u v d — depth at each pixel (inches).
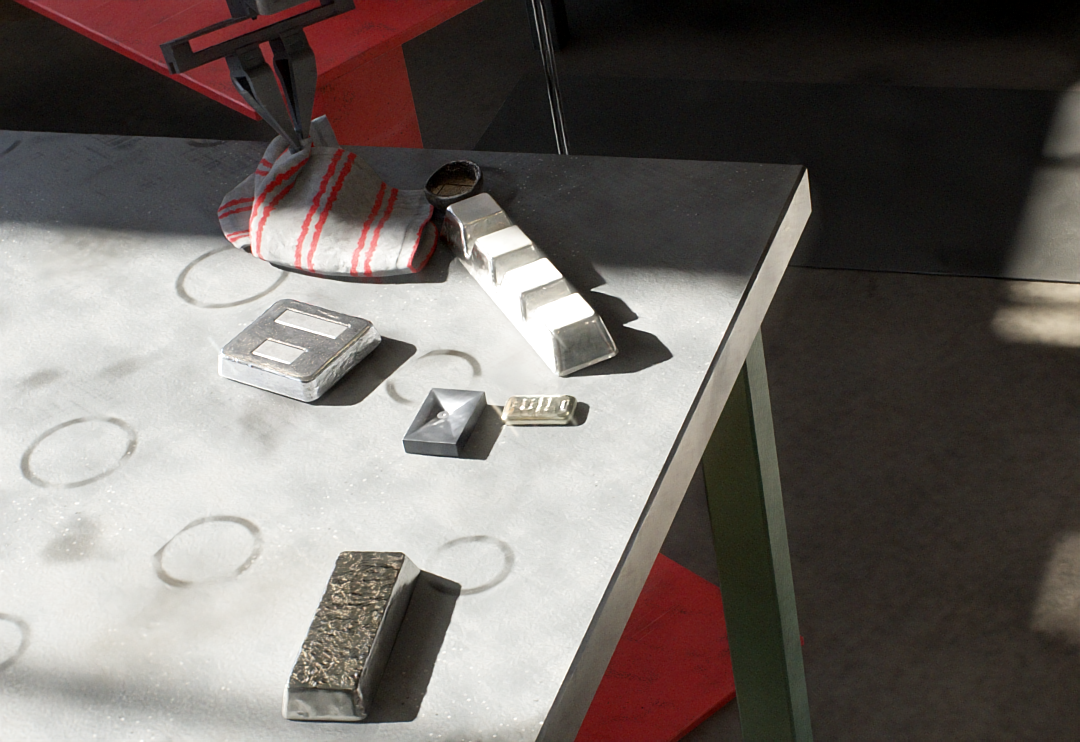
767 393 77.78
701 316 68.45
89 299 74.14
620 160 76.06
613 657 109.46
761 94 149.10
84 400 69.72
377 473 64.80
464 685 57.54
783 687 83.05
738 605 81.41
